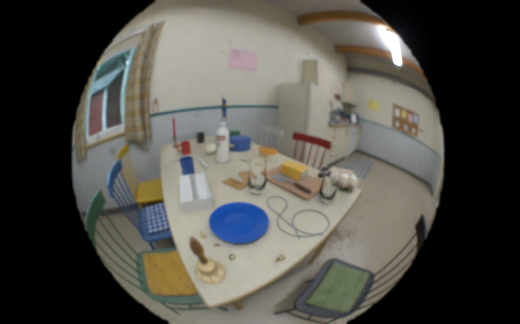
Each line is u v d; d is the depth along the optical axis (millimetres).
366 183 2135
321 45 2385
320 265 881
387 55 1478
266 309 527
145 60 878
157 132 1301
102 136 833
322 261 919
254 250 364
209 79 1465
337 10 989
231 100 1728
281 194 644
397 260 493
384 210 1365
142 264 378
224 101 1452
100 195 292
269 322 396
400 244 679
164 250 539
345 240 1094
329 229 427
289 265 309
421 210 916
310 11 1380
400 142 2578
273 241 398
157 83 1109
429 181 1428
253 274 283
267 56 1780
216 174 793
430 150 1392
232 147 1147
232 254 341
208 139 1489
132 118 1008
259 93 1930
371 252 826
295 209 545
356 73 3263
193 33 1073
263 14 1406
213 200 579
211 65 1406
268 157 972
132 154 1156
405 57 859
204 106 1552
